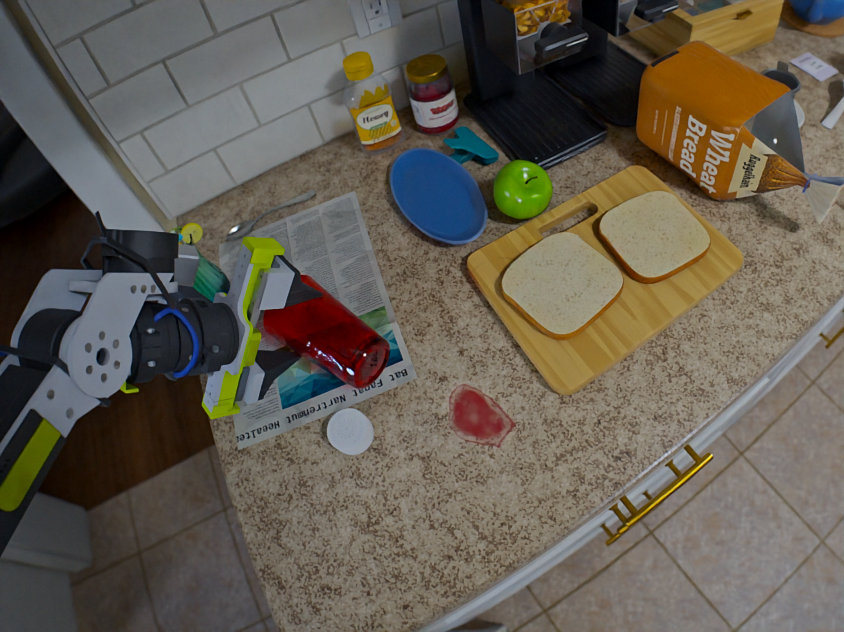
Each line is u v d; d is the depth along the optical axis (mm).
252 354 381
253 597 935
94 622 797
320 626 314
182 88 536
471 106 763
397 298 546
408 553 365
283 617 315
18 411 181
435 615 330
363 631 315
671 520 1113
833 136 725
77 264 1639
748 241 592
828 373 1362
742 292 544
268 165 684
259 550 353
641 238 564
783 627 903
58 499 1007
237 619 889
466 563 361
